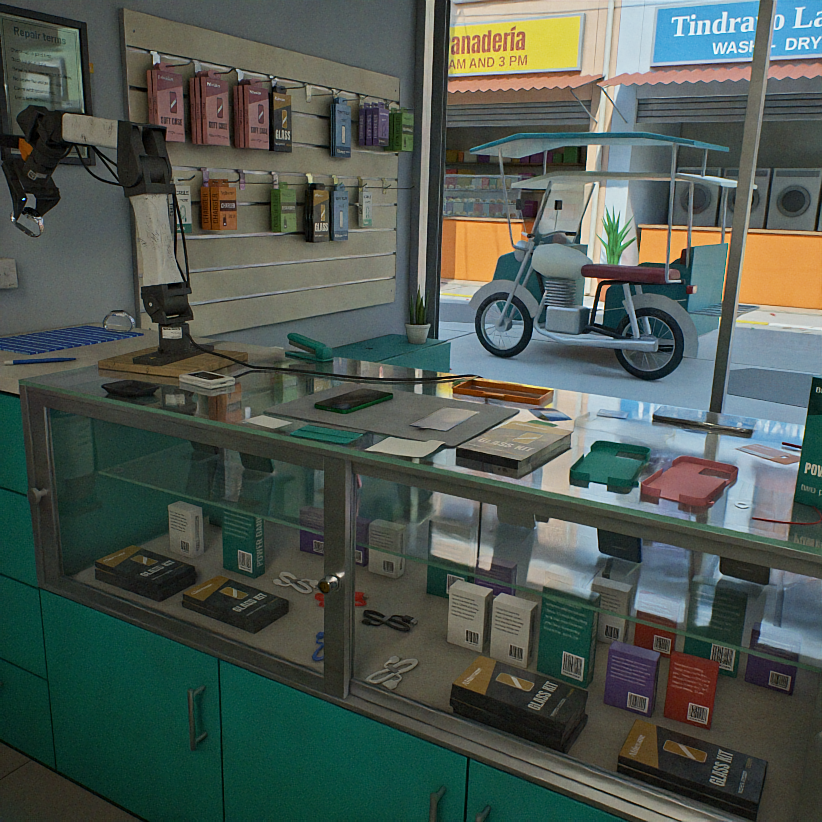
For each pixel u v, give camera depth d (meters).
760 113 2.851
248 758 1.453
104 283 2.262
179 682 1.508
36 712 1.778
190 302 2.524
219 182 2.454
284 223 2.764
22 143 1.844
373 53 3.181
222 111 2.417
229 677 1.434
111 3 2.147
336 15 2.952
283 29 2.725
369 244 3.323
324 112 2.946
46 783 1.866
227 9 2.498
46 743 1.783
